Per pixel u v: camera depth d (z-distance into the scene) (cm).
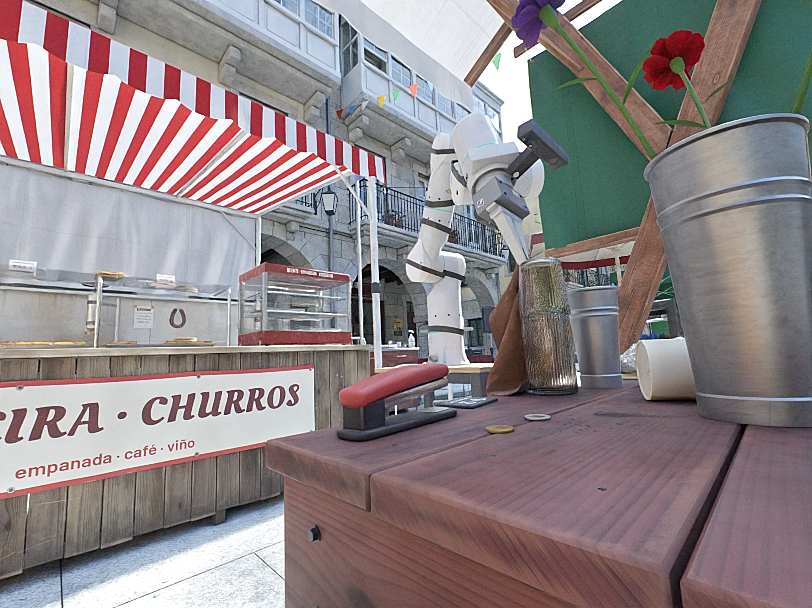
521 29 42.7
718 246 31.0
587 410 40.0
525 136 63.3
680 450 23.4
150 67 173.5
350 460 24.6
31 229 300.3
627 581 11.8
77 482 145.4
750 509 14.8
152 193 361.3
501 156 69.7
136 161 297.5
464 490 18.3
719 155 30.9
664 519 14.3
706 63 108.2
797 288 28.6
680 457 21.9
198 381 179.9
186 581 133.8
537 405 45.2
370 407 31.3
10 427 134.9
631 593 11.7
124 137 254.4
